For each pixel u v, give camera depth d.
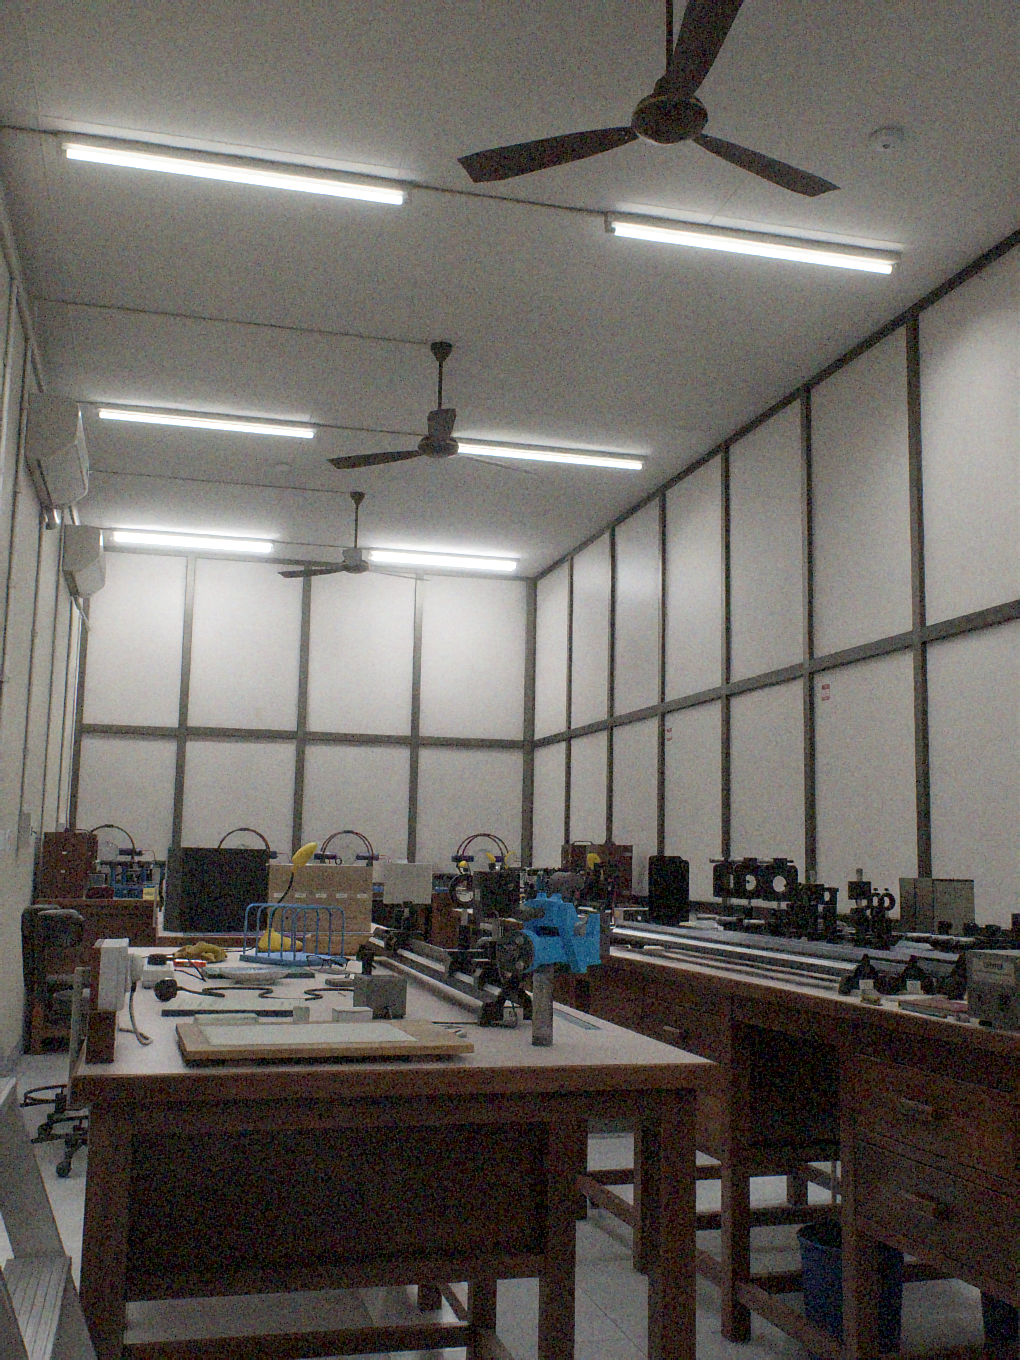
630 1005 5.792
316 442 8.043
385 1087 1.833
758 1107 3.449
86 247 5.495
